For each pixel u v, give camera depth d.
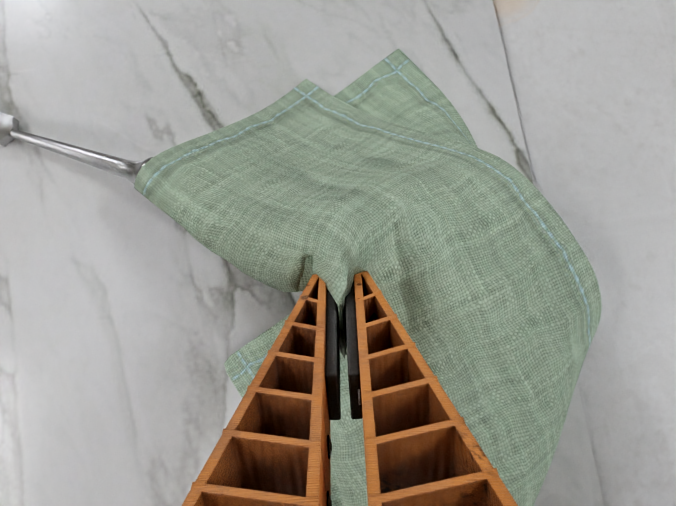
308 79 0.182
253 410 0.085
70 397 0.160
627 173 0.172
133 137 0.180
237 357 0.159
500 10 0.189
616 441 0.153
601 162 0.173
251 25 0.189
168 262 0.169
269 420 0.088
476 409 0.126
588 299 0.132
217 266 0.168
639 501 0.148
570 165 0.173
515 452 0.125
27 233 0.174
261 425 0.089
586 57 0.183
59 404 0.160
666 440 0.152
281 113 0.173
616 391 0.156
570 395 0.135
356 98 0.177
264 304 0.164
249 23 0.189
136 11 0.193
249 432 0.078
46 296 0.168
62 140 0.181
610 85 0.180
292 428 0.088
